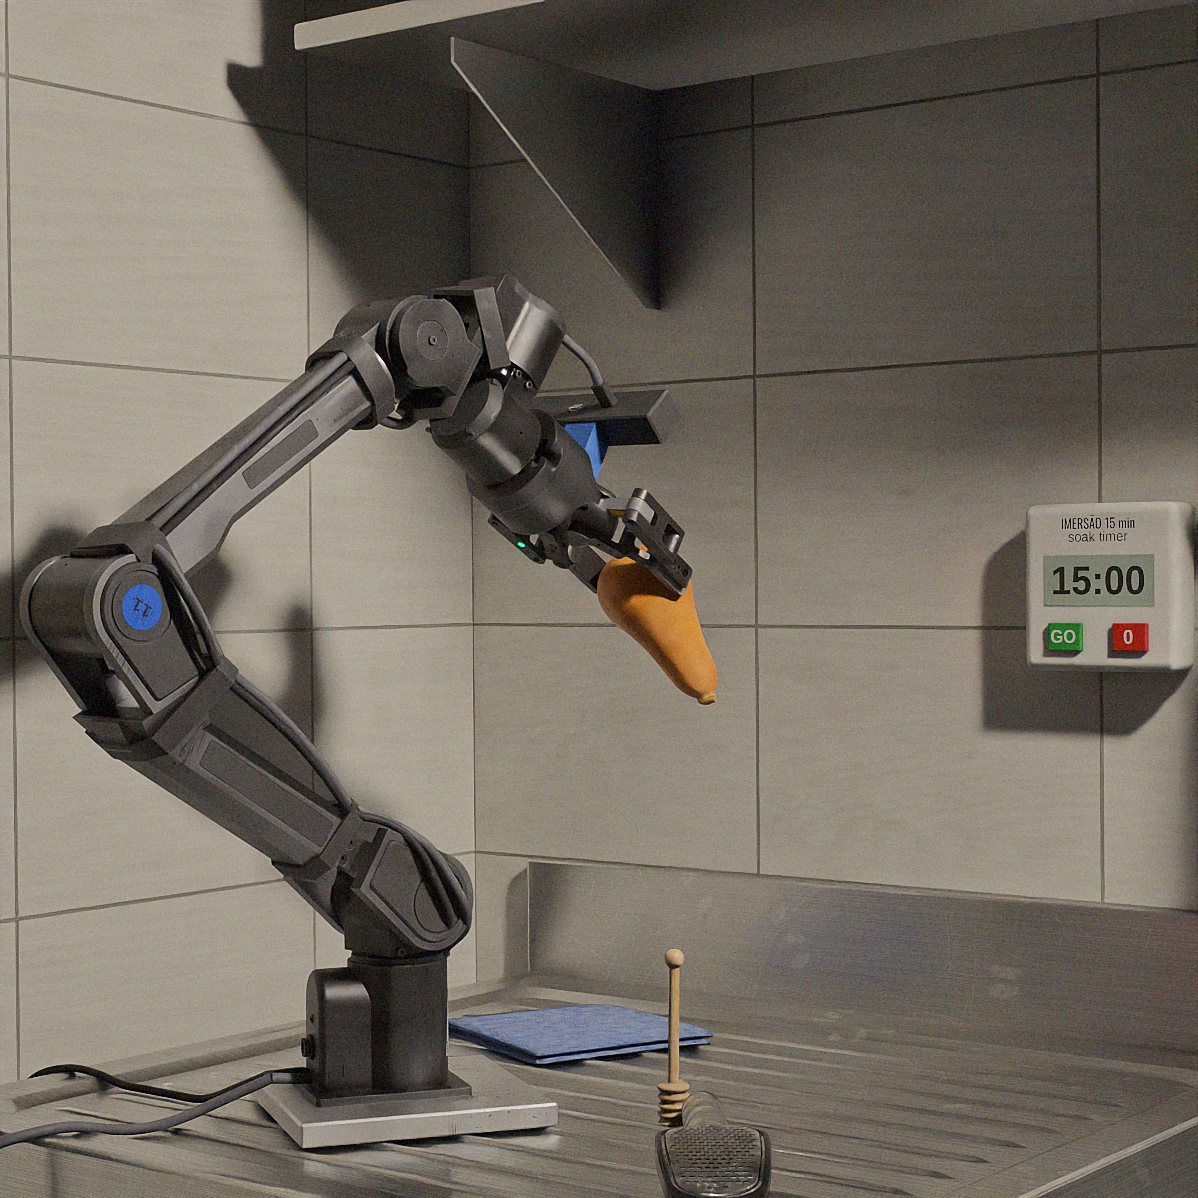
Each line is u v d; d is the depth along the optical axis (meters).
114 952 1.765
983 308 1.775
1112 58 1.709
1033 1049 1.686
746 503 1.908
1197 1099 1.521
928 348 1.804
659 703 1.964
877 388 1.832
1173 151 1.681
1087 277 1.723
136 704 1.386
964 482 1.787
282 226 1.902
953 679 1.795
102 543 1.363
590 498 1.599
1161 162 1.687
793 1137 1.454
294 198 1.913
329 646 1.945
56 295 1.721
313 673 1.930
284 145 1.904
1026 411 1.755
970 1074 1.634
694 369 1.937
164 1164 1.370
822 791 1.868
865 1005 1.831
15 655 1.692
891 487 1.826
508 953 2.067
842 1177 1.346
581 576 1.703
